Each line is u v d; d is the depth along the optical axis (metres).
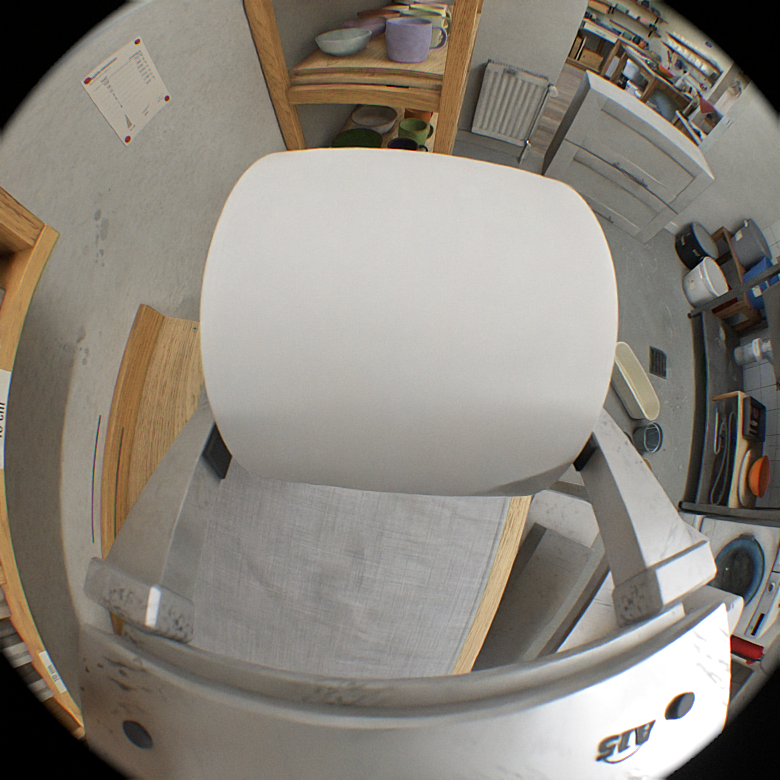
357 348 0.064
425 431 0.073
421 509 0.363
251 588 0.341
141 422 0.372
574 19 0.409
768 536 0.480
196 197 0.386
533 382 0.066
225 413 0.072
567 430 0.071
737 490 0.831
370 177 0.065
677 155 0.721
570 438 0.073
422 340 0.064
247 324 0.063
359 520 0.359
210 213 0.441
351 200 0.062
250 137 0.441
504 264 0.061
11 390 0.141
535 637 0.871
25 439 0.165
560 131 1.166
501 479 0.086
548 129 1.553
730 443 1.087
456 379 0.066
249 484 0.363
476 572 0.351
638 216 1.253
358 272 0.061
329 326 0.063
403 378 0.066
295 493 0.363
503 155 1.474
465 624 0.338
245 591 0.340
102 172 0.184
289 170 0.066
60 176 0.123
